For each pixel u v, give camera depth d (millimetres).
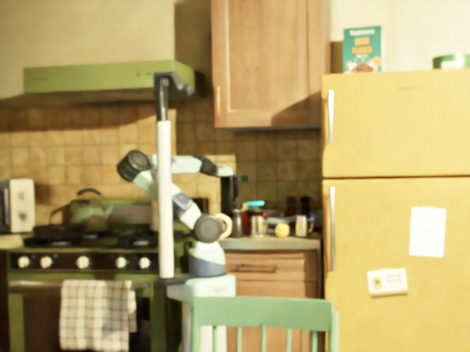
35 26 3515
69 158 3516
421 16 3142
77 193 3255
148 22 3397
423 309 2526
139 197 3453
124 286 2701
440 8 3124
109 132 3466
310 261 2708
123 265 2759
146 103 3422
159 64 2893
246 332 2775
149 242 3016
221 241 2733
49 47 3506
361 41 3005
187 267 3038
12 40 3544
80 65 2962
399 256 2533
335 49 3225
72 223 3122
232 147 3346
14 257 2870
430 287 2517
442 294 2510
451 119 2473
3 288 2956
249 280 2774
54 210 3546
